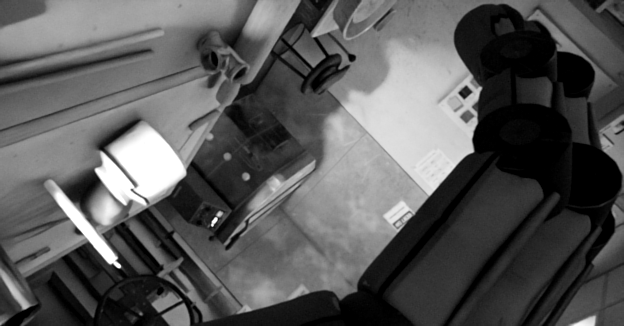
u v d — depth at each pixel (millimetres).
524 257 85
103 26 488
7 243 713
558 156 69
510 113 77
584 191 89
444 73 2747
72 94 540
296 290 3424
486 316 80
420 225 69
